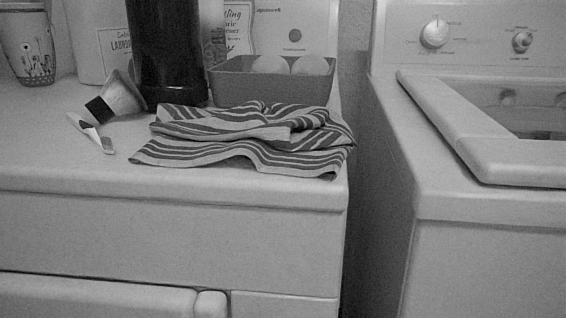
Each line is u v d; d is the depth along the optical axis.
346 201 0.355
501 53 0.809
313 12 0.877
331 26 0.875
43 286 0.433
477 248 0.366
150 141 0.433
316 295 0.407
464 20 0.815
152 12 0.496
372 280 0.622
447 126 0.447
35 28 0.686
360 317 0.757
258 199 0.363
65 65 0.951
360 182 0.896
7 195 0.403
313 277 0.398
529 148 0.373
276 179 0.363
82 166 0.389
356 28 1.023
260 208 0.374
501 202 0.339
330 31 0.876
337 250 0.381
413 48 0.828
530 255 0.362
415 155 0.421
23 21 0.670
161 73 0.528
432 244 0.370
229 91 0.571
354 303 0.887
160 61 0.521
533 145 0.381
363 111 0.914
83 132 0.477
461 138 0.404
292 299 0.414
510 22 0.805
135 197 0.380
